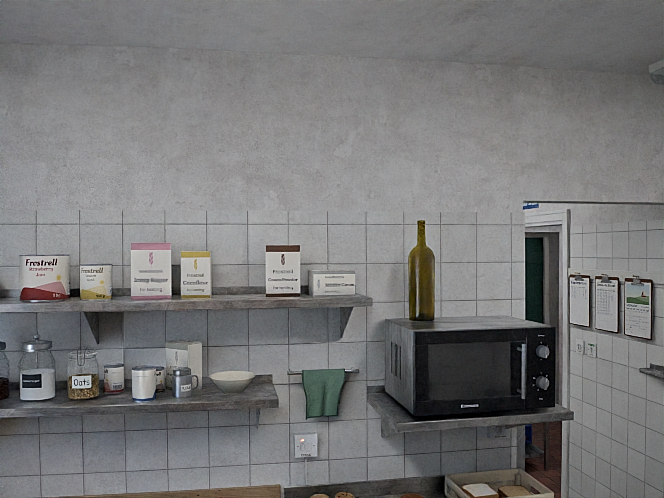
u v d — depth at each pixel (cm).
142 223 220.3
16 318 212.6
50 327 214.6
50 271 195.0
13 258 212.4
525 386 203.0
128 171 220.0
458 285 241.3
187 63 223.6
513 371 201.9
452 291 240.8
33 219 213.6
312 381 224.9
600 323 355.9
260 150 228.3
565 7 185.7
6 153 212.6
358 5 185.4
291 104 230.4
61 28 200.4
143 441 220.2
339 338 232.9
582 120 251.6
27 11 185.1
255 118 228.0
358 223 234.2
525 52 229.5
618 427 341.2
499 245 244.4
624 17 192.9
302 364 230.4
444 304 240.3
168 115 222.5
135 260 201.5
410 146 238.5
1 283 211.7
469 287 242.1
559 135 249.8
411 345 199.5
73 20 193.7
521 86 246.8
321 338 231.7
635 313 324.7
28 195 213.9
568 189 250.4
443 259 240.2
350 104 234.4
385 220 236.1
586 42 217.4
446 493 230.3
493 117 244.6
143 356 220.3
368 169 235.6
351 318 233.7
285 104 230.0
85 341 216.7
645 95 257.0
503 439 244.7
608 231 351.1
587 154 252.0
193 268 208.1
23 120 213.6
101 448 217.6
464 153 242.4
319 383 225.1
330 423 232.3
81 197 217.1
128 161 220.0
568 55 232.5
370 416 235.0
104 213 217.9
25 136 213.7
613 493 344.6
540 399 203.6
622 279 336.7
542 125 248.4
